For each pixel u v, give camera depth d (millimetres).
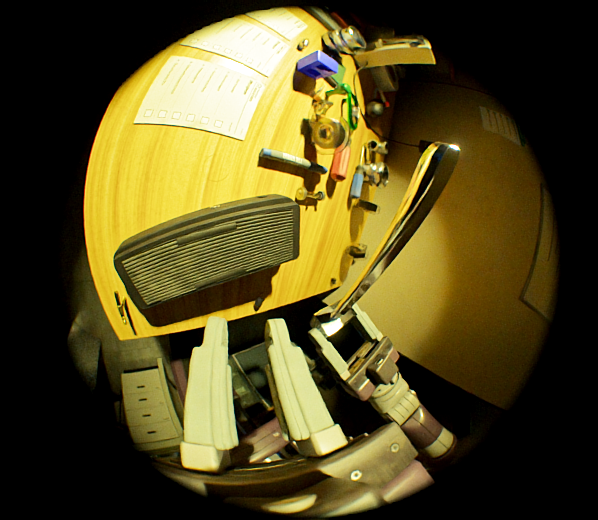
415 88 234
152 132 59
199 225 115
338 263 476
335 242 407
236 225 140
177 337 508
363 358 176
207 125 100
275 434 187
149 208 99
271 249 179
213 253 135
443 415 694
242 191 178
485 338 208
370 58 106
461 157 236
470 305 270
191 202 136
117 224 72
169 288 114
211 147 120
